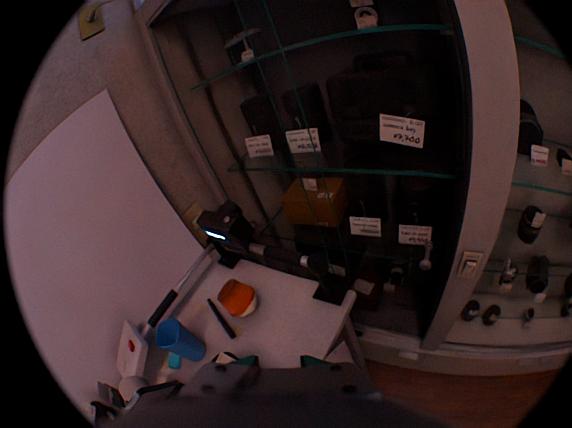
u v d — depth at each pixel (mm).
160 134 490
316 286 469
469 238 343
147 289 452
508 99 176
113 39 282
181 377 352
